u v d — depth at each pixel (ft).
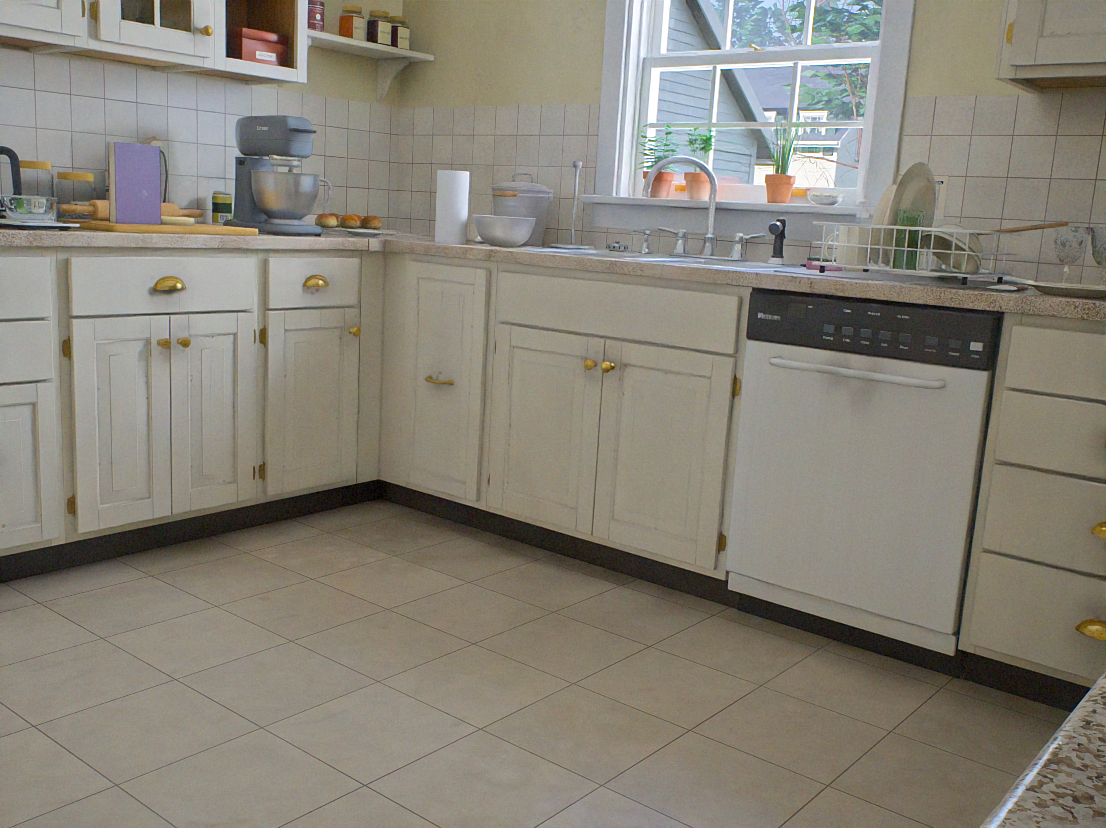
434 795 6.269
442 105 13.473
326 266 10.908
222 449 10.313
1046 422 7.435
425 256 11.188
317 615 8.874
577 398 10.058
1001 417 7.623
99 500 9.436
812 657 8.598
